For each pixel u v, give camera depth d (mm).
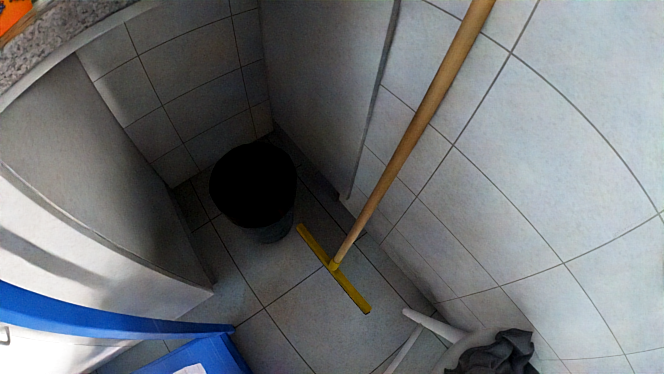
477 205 455
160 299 480
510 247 428
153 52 549
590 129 218
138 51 513
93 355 407
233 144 1065
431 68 381
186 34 583
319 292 842
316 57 584
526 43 237
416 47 380
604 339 275
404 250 804
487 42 280
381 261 918
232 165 775
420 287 851
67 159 247
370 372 712
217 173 717
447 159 463
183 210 938
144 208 520
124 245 327
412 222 680
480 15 208
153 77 603
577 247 297
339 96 601
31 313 99
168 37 550
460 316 720
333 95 619
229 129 986
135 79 563
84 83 397
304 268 880
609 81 171
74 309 164
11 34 63
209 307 767
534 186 331
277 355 717
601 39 155
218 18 614
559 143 266
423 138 487
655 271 171
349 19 428
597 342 292
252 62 823
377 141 617
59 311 139
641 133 158
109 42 430
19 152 135
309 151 949
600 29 150
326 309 814
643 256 190
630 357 214
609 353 264
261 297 811
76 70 360
